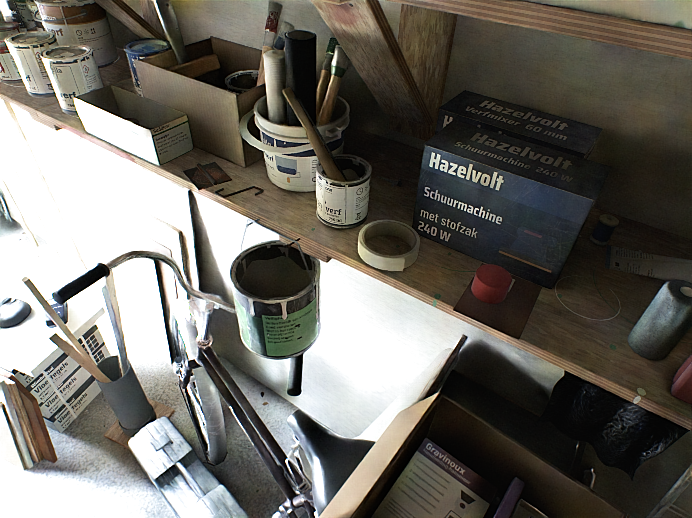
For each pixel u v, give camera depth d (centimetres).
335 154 73.8
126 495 172.5
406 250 70.2
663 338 53.4
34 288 128.2
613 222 70.3
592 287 65.6
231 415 198.4
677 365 55.8
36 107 102.6
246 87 92.7
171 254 174.4
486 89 80.8
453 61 81.4
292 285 91.3
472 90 82.3
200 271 183.9
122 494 172.7
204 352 133.5
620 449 99.5
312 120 70.2
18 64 102.3
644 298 64.3
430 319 122.0
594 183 57.2
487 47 76.9
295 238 73.2
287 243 75.6
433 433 96.4
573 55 70.5
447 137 65.2
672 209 74.4
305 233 72.4
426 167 65.3
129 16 105.7
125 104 96.4
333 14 60.4
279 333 78.1
